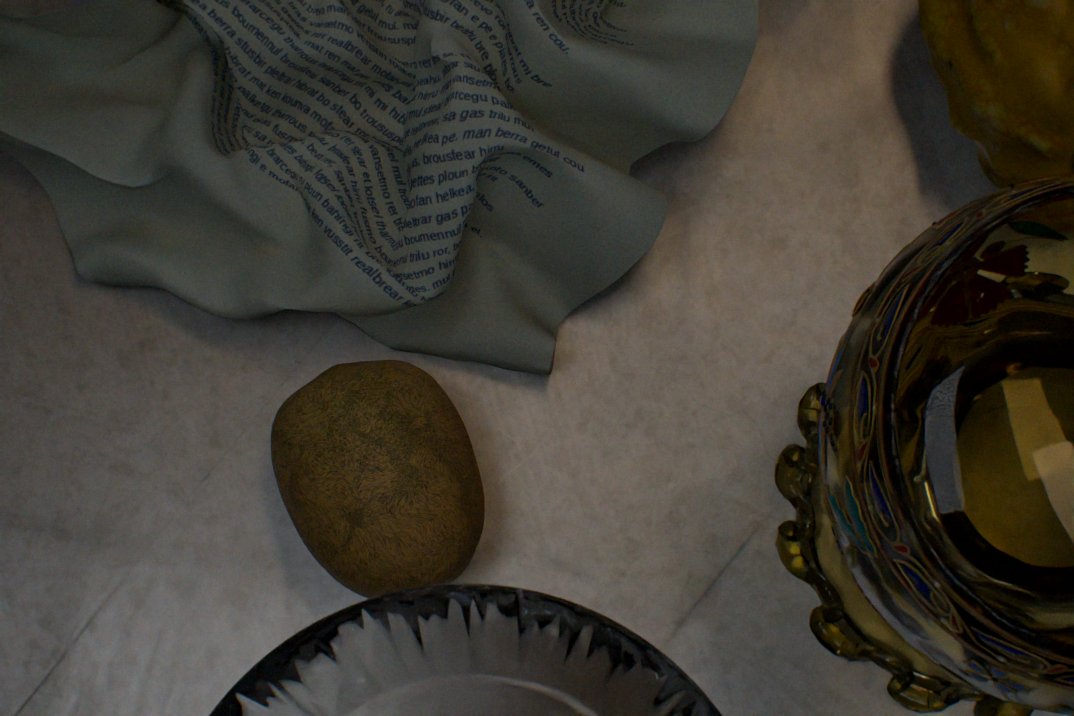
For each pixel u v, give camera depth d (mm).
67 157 587
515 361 588
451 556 557
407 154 573
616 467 597
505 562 595
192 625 593
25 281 604
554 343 585
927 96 609
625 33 589
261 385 600
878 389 448
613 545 595
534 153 562
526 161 567
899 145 607
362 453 550
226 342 602
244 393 600
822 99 609
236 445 598
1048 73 552
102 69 609
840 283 603
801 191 606
